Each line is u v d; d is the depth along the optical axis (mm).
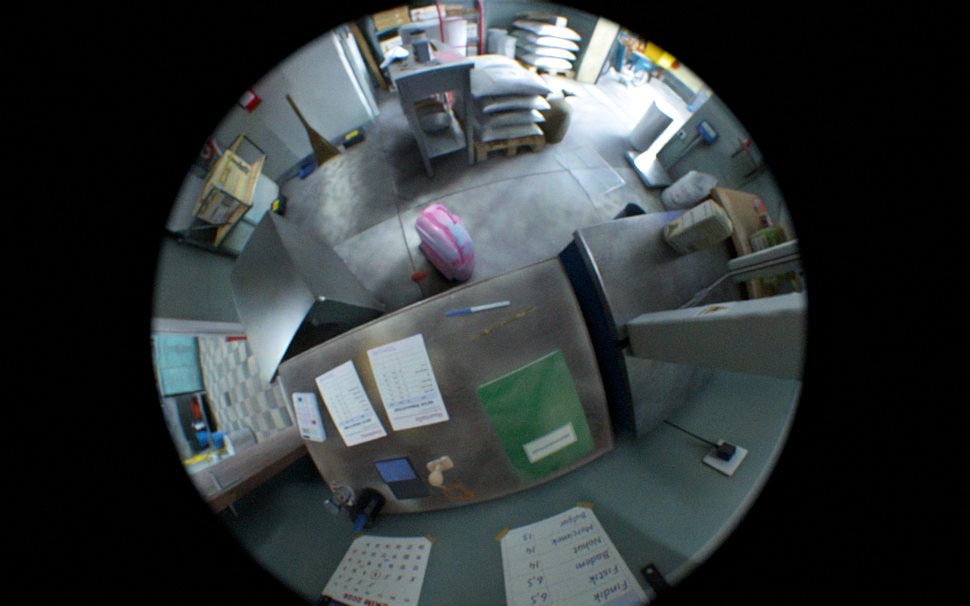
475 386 408
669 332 244
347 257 1190
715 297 369
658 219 379
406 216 1203
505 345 413
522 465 375
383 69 1104
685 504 142
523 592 128
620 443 408
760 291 311
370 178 1226
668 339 250
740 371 114
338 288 721
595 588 93
